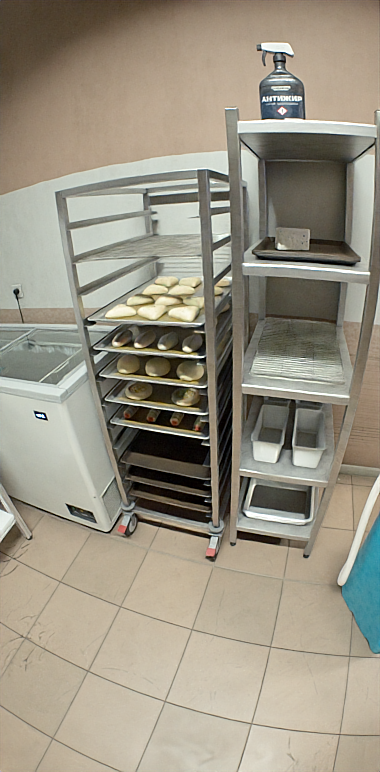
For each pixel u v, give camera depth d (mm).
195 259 1475
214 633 1120
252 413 1504
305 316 1453
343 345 1225
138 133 1222
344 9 678
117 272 1196
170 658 1032
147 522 1646
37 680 907
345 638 1021
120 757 671
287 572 1339
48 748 665
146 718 813
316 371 1061
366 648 962
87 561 1439
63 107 1215
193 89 1056
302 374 1050
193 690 912
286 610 1178
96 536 1570
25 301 1911
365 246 1206
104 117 1210
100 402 1202
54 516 1679
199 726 785
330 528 1517
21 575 1343
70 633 1111
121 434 1380
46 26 960
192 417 1287
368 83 842
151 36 943
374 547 964
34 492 1597
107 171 1356
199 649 1062
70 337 1750
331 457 1217
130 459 1400
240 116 1077
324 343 1247
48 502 1599
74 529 1606
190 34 909
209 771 629
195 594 1285
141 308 1062
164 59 1000
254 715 807
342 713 754
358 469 1780
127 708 845
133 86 1099
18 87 1183
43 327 1787
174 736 752
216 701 869
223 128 1124
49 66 1095
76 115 1228
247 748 696
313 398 964
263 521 1407
